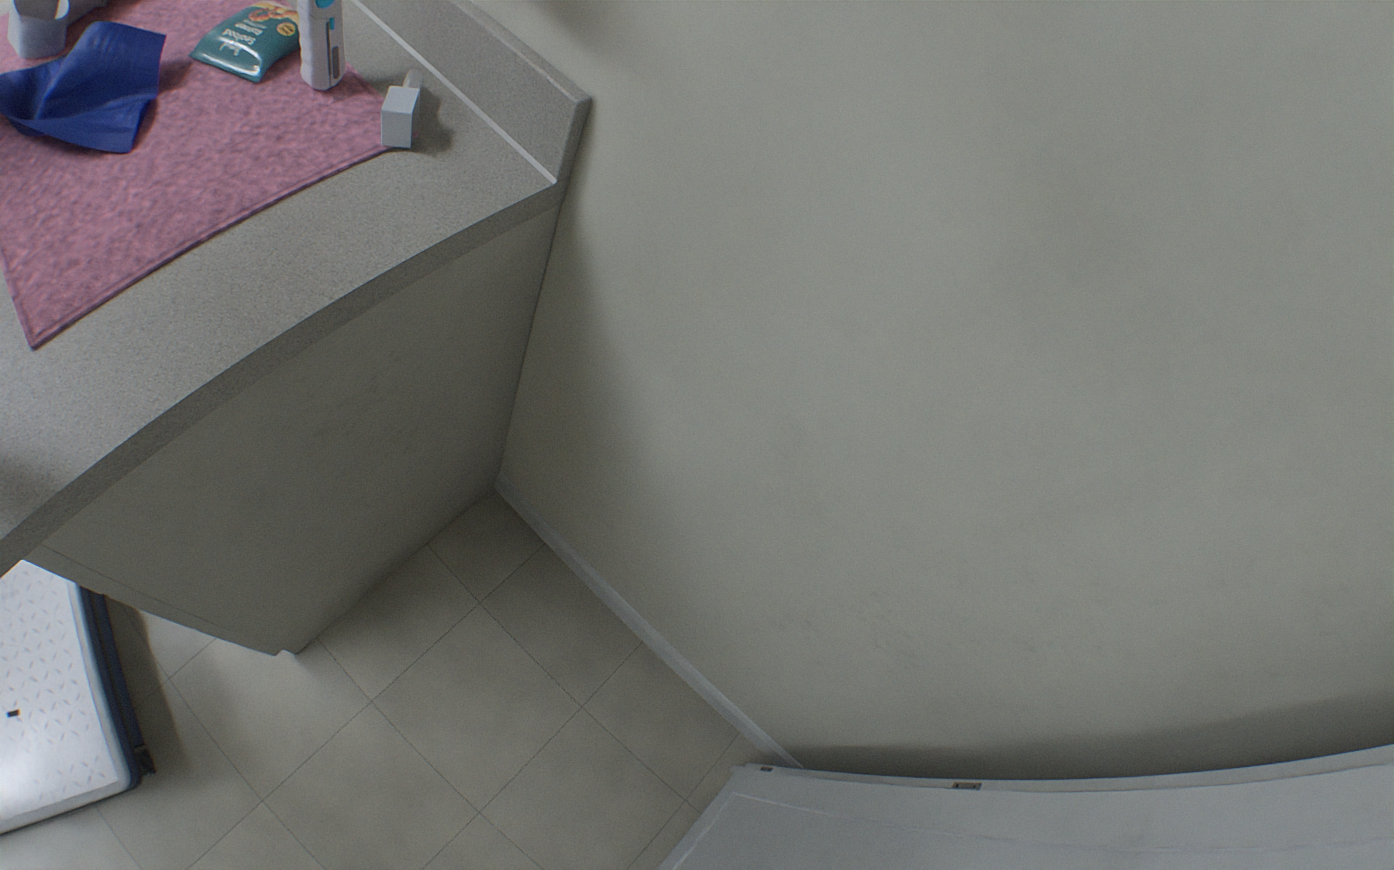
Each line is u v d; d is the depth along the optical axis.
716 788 1.211
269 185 0.457
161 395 0.357
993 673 0.620
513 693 1.161
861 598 0.699
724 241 0.518
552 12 0.475
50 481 0.297
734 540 0.807
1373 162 0.189
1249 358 0.289
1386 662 0.290
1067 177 0.312
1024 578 0.514
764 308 0.535
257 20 0.497
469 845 0.990
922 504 0.548
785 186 0.446
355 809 0.942
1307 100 0.199
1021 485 0.462
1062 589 0.490
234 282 0.414
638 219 0.568
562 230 0.653
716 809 1.033
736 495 0.740
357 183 0.497
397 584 1.170
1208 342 0.304
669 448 0.775
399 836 0.950
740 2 0.373
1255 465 0.317
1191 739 0.470
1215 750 0.455
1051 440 0.421
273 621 0.813
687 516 0.851
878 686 0.798
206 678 0.933
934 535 0.560
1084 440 0.401
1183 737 0.476
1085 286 0.342
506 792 1.065
